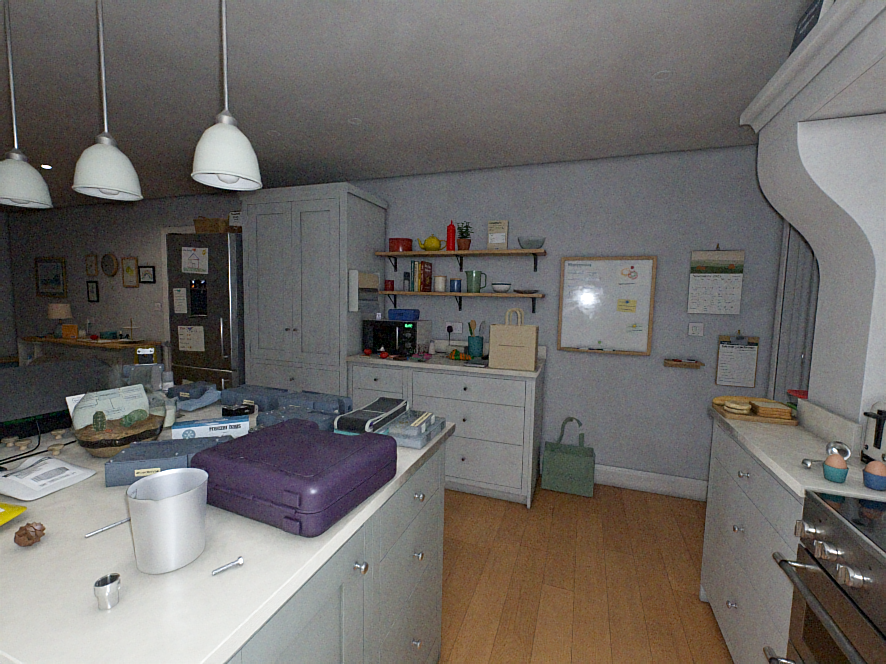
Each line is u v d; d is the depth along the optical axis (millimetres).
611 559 2122
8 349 5432
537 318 3077
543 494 2811
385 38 1570
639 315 2821
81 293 4947
